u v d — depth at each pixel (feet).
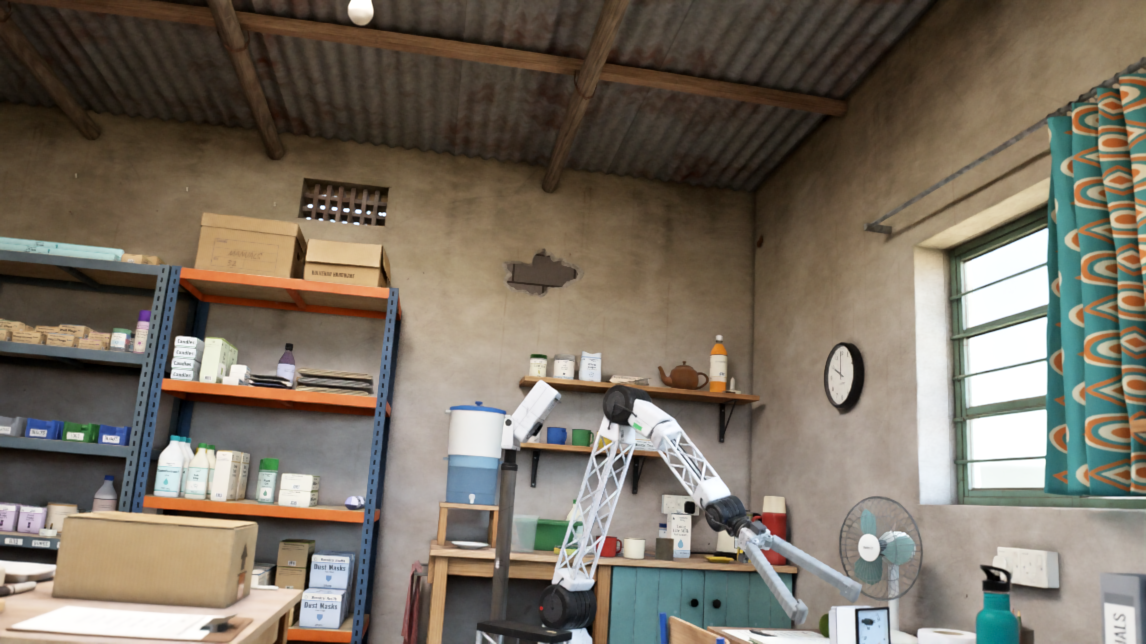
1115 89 5.679
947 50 8.401
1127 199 5.478
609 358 12.646
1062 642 6.072
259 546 11.215
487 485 11.936
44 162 11.719
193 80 11.007
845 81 10.275
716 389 12.372
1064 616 6.089
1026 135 6.663
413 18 9.538
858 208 10.039
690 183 13.452
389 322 10.668
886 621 6.353
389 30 9.766
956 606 7.391
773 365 12.198
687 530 11.246
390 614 11.341
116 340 10.101
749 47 9.679
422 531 11.638
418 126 12.069
